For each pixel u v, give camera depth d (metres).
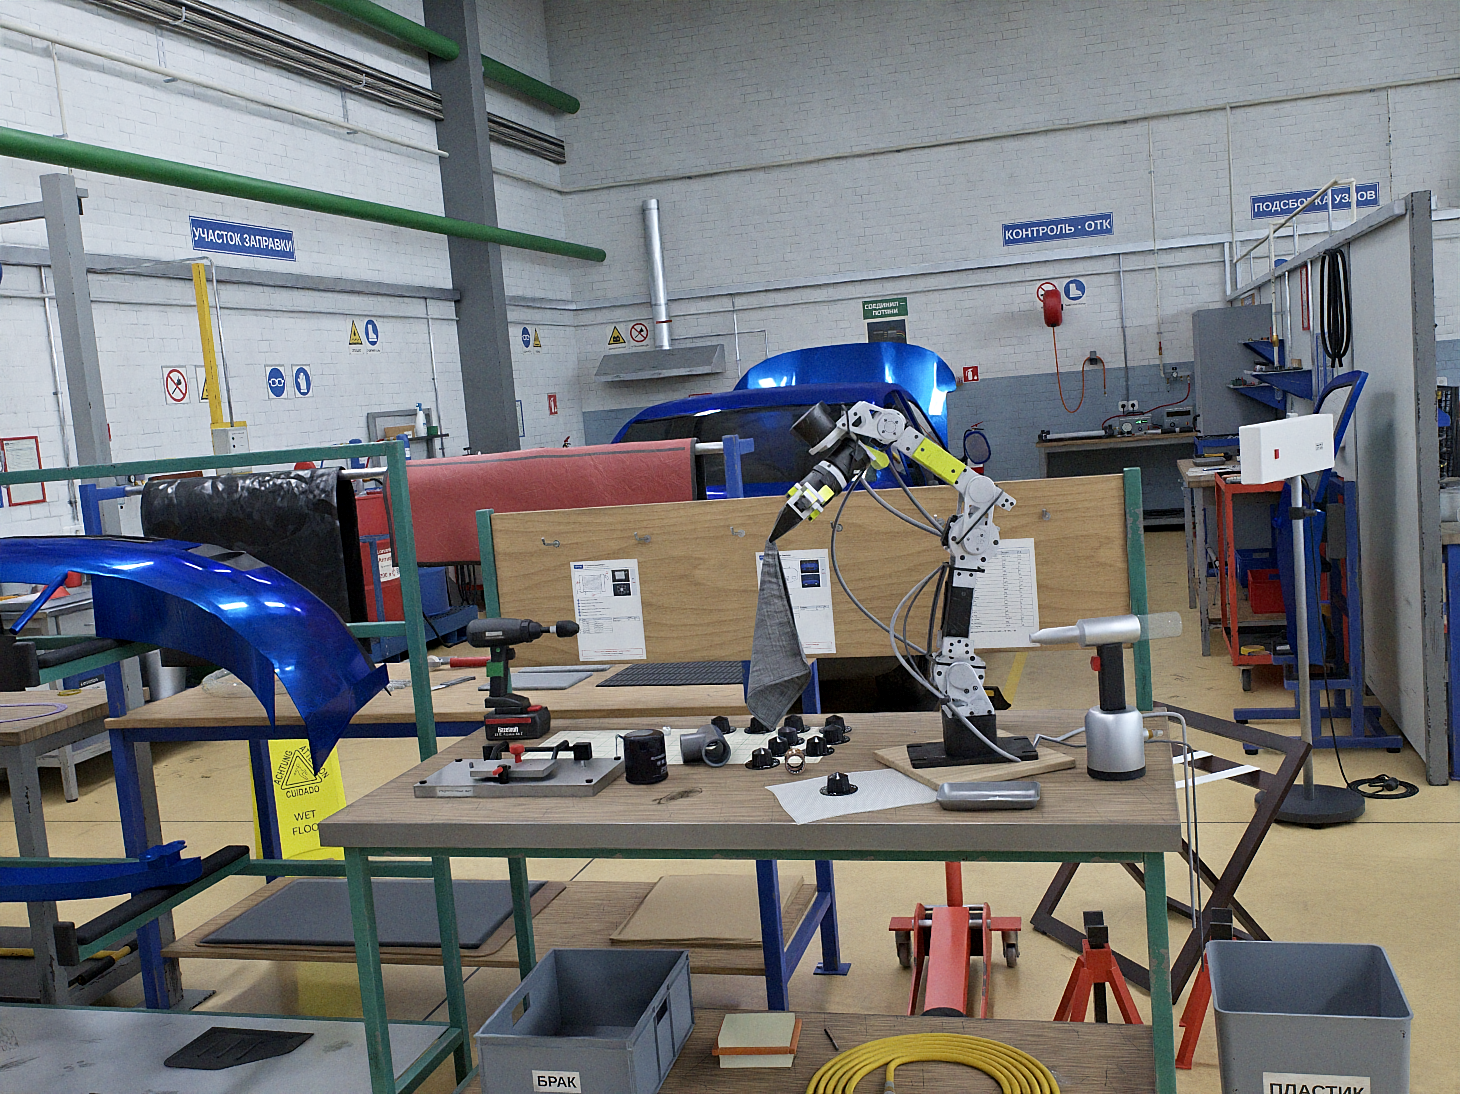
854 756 2.526
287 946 3.578
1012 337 12.905
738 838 2.201
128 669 3.759
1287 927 3.774
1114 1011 3.375
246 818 5.694
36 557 2.858
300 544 3.465
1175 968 3.409
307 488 3.444
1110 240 12.574
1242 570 7.983
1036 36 12.516
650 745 2.452
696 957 3.303
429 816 2.376
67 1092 2.976
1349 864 4.187
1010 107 12.651
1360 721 5.273
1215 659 7.093
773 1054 2.694
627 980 2.912
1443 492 5.066
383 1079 2.463
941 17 12.707
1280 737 3.549
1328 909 3.870
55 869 3.071
